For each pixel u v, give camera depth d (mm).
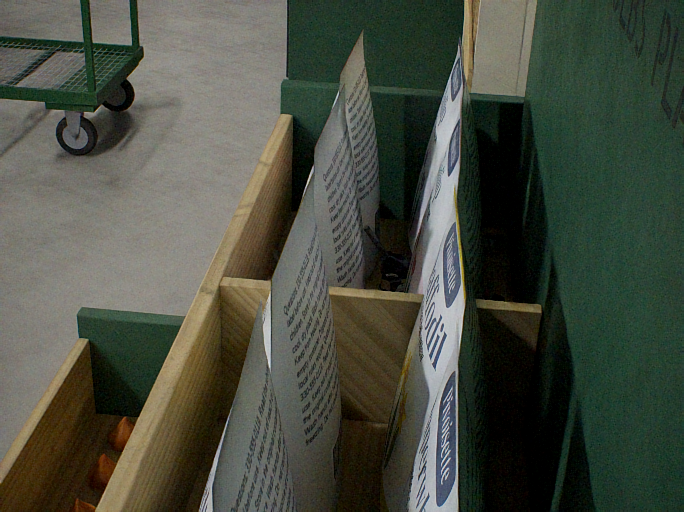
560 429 592
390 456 649
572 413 554
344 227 770
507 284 972
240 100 4396
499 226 1080
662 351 368
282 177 1004
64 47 4139
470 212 744
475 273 767
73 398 1166
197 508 684
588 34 615
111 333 1198
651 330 387
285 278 573
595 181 544
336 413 655
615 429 438
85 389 1206
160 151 3859
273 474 483
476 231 769
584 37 631
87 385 1213
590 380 508
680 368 341
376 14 1844
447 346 558
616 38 518
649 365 386
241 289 731
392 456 640
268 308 561
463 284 548
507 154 1041
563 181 671
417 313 725
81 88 3796
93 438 1213
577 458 527
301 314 591
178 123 4125
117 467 551
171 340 1194
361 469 726
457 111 858
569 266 612
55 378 1131
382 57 1881
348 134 824
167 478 619
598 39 575
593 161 556
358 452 742
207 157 3825
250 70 4766
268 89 4538
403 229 1067
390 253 946
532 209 846
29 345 2666
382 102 1029
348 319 733
